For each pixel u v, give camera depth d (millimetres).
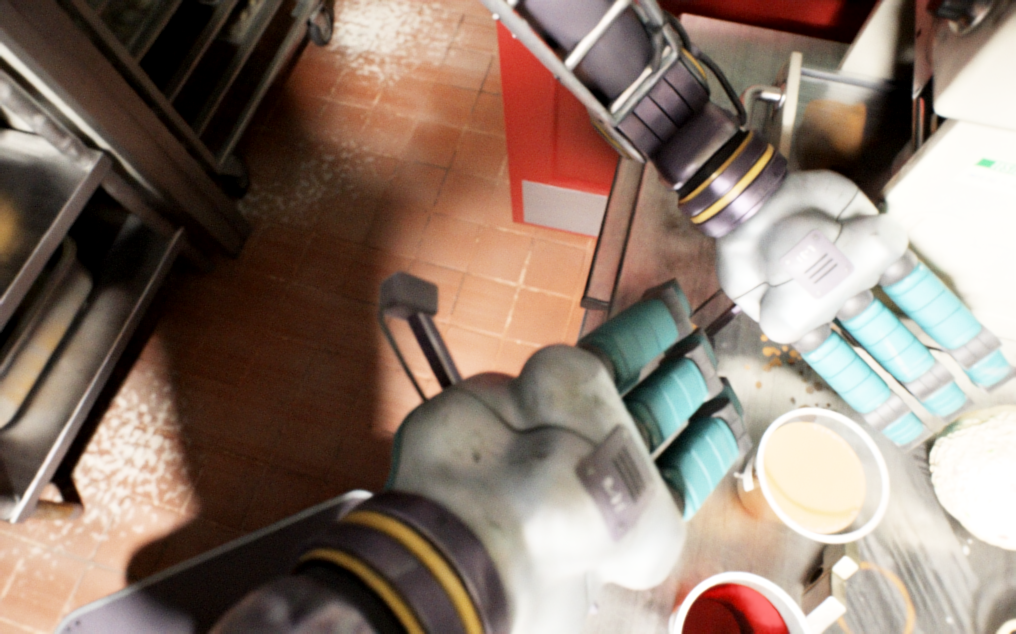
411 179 1771
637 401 293
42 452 1281
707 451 308
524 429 257
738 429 332
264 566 1103
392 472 257
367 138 1836
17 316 1355
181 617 1074
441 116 1860
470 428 253
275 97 1912
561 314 1588
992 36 331
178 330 1602
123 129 1206
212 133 1864
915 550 521
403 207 1733
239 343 1581
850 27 900
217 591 1088
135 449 1478
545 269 1642
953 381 432
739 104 455
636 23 375
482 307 1602
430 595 193
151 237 1485
